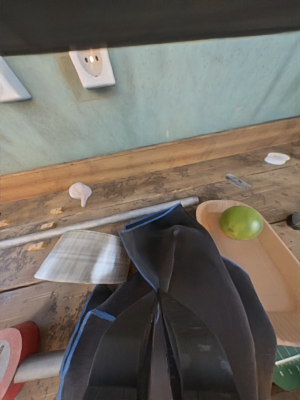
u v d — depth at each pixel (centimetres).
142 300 7.5
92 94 20.7
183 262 13.4
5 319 14.7
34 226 25.6
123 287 12.2
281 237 17.8
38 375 9.8
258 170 30.2
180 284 11.9
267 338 9.8
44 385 10.9
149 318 5.7
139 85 21.0
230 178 28.3
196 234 15.7
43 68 17.2
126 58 18.2
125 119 25.0
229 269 13.9
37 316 14.6
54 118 22.2
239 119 30.7
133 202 27.3
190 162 36.3
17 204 32.3
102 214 25.7
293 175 27.3
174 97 23.7
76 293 15.8
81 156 29.6
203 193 26.6
